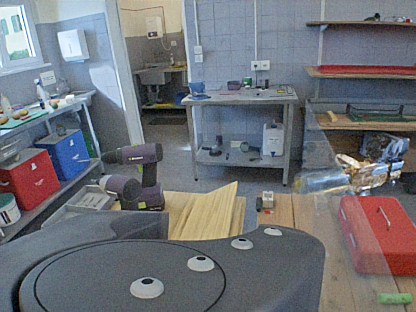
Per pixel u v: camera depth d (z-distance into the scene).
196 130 2.912
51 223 0.823
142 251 0.060
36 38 2.609
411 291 0.530
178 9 4.346
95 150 2.657
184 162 2.935
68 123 3.097
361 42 2.117
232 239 0.073
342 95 2.368
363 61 2.184
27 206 1.890
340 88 2.344
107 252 0.058
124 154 0.768
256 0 2.175
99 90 2.972
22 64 2.464
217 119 2.789
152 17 4.325
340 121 1.985
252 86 2.475
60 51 2.853
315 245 0.072
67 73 2.967
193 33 2.436
